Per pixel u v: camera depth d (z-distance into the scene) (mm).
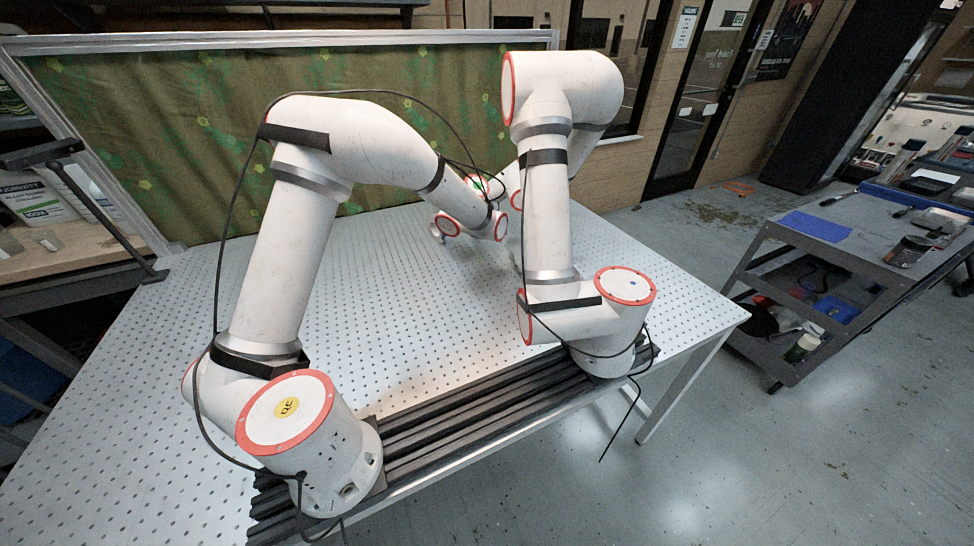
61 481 533
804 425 1478
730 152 3655
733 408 1550
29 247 1154
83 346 1710
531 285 554
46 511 498
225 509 503
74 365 1315
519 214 1329
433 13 1641
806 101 3292
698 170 3575
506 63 519
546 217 532
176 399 657
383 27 1583
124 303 1686
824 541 1135
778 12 2722
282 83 1000
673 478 1307
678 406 1562
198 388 428
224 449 577
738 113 3296
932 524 1167
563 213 538
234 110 985
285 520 472
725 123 3295
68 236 1217
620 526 1180
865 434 1440
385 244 1143
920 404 1553
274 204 436
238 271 1019
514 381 681
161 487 527
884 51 2733
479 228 711
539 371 705
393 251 1106
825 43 3273
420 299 905
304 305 483
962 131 1839
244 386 415
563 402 642
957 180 1690
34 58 766
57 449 575
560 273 539
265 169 1117
